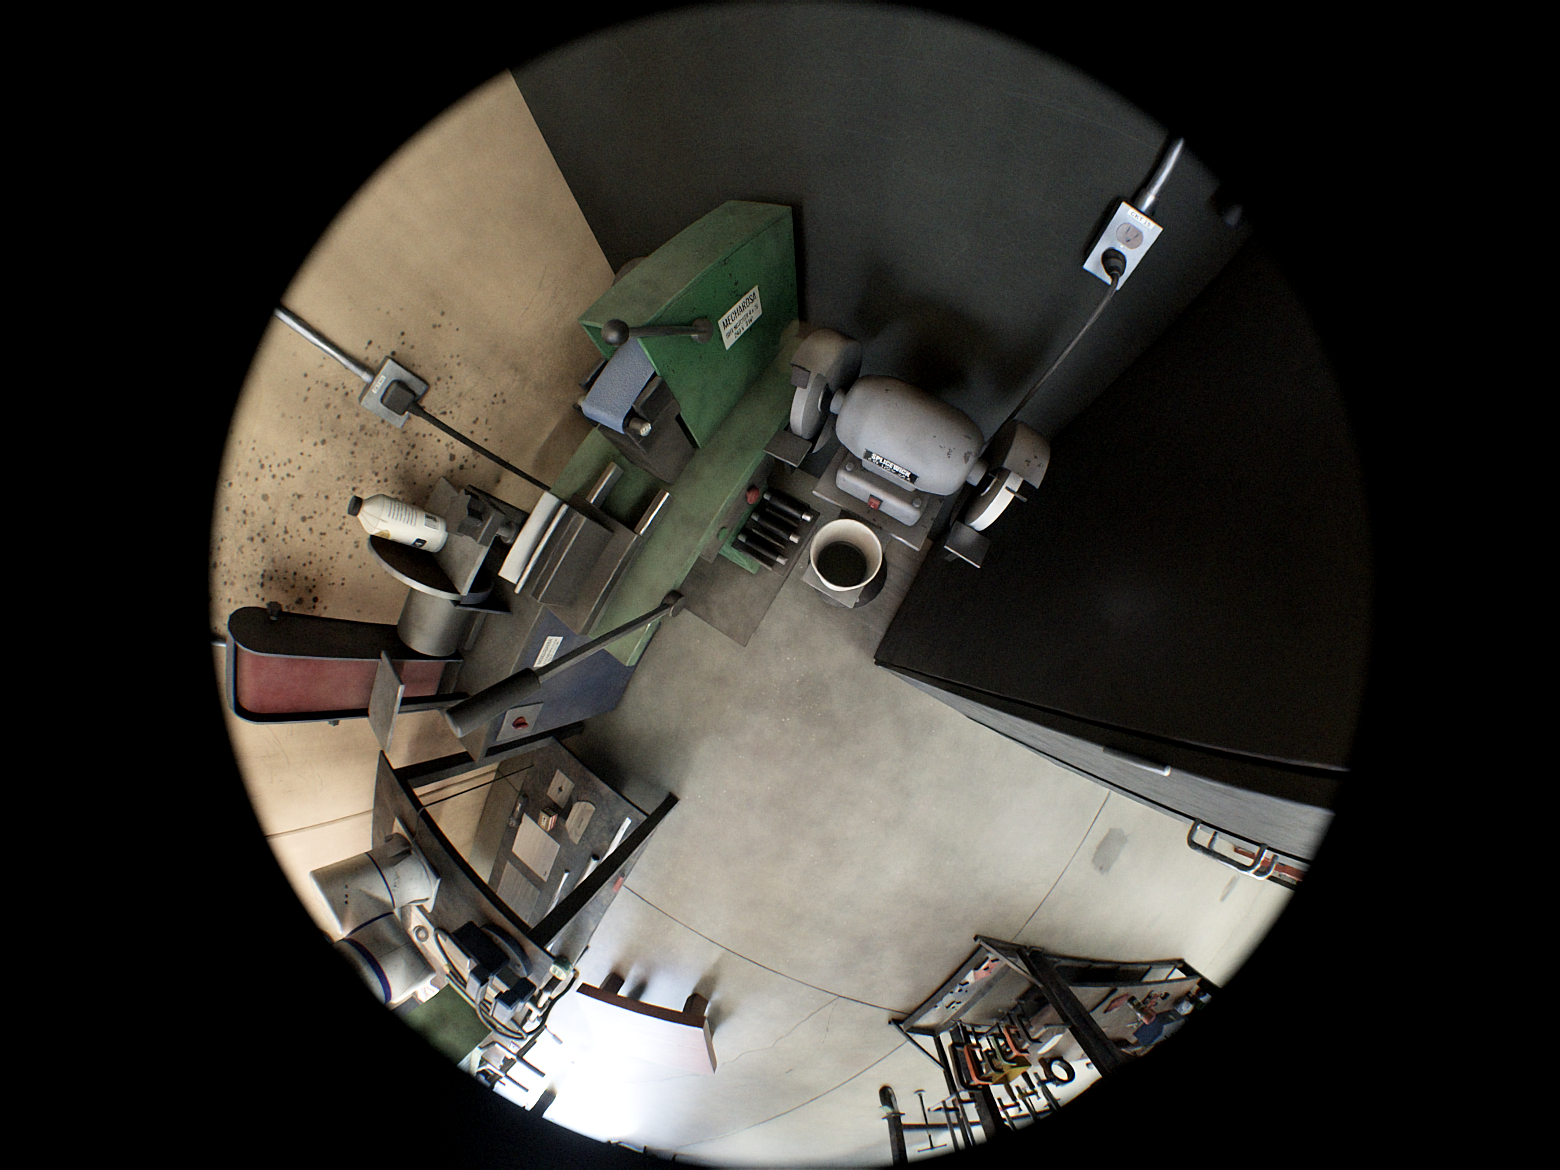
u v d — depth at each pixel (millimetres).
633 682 1341
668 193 428
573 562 450
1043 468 329
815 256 486
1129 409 316
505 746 870
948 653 609
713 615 1354
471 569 517
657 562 555
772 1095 779
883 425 396
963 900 1075
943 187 273
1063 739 267
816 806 1211
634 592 548
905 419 385
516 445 803
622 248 617
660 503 543
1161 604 189
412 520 442
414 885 330
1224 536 141
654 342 348
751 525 956
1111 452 338
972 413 658
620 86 184
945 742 1227
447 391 527
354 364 272
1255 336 99
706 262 336
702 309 378
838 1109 707
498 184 298
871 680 1292
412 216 198
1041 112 112
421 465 552
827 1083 806
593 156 342
